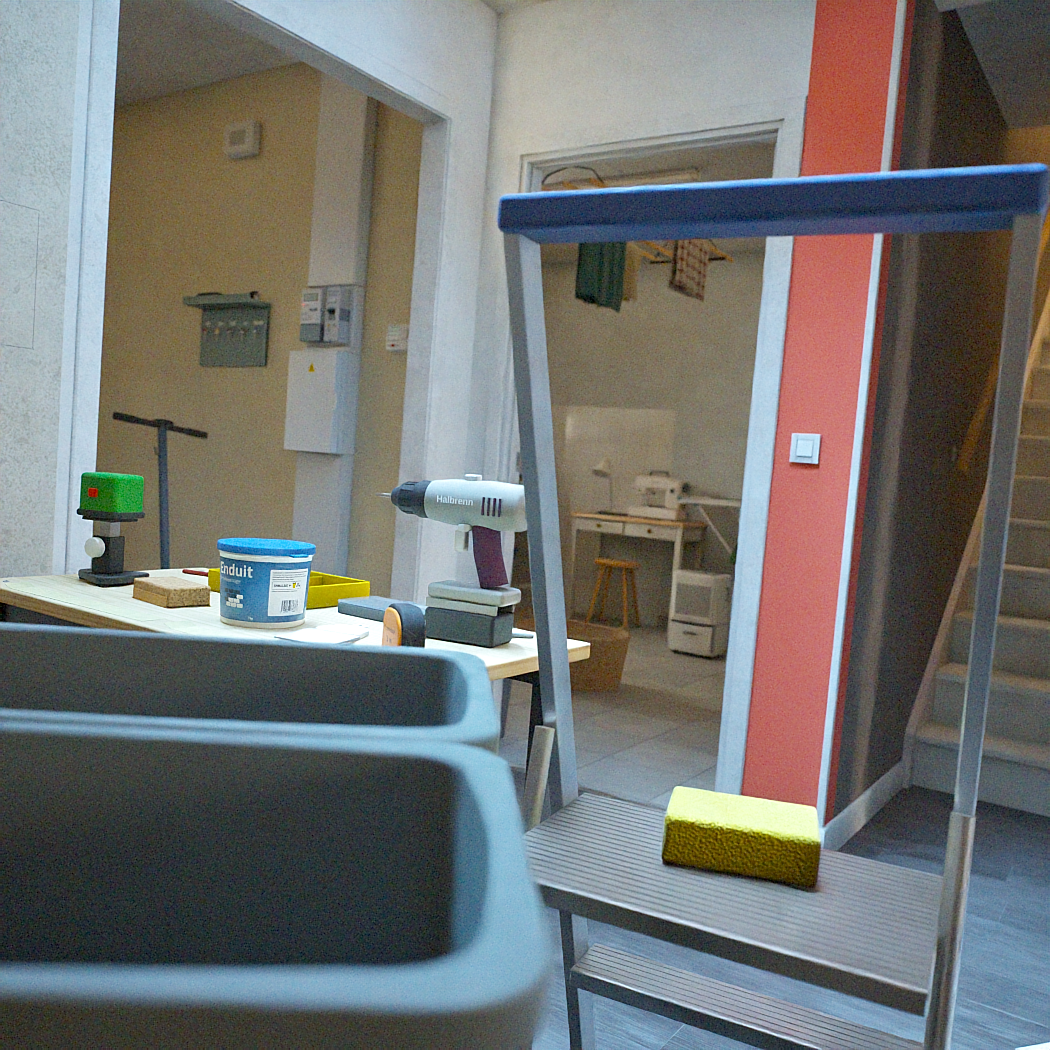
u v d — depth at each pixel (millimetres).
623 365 6862
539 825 1034
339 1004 292
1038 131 4542
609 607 6943
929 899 921
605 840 1004
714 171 4777
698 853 947
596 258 4736
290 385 3676
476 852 469
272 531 3933
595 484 6997
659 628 6641
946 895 856
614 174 4953
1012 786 3321
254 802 543
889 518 2954
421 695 826
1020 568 3972
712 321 6481
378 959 551
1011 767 3322
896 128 2592
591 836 1012
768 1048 1065
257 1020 290
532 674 1366
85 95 2128
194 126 4186
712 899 882
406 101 2987
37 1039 285
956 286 3403
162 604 1374
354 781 545
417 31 2966
